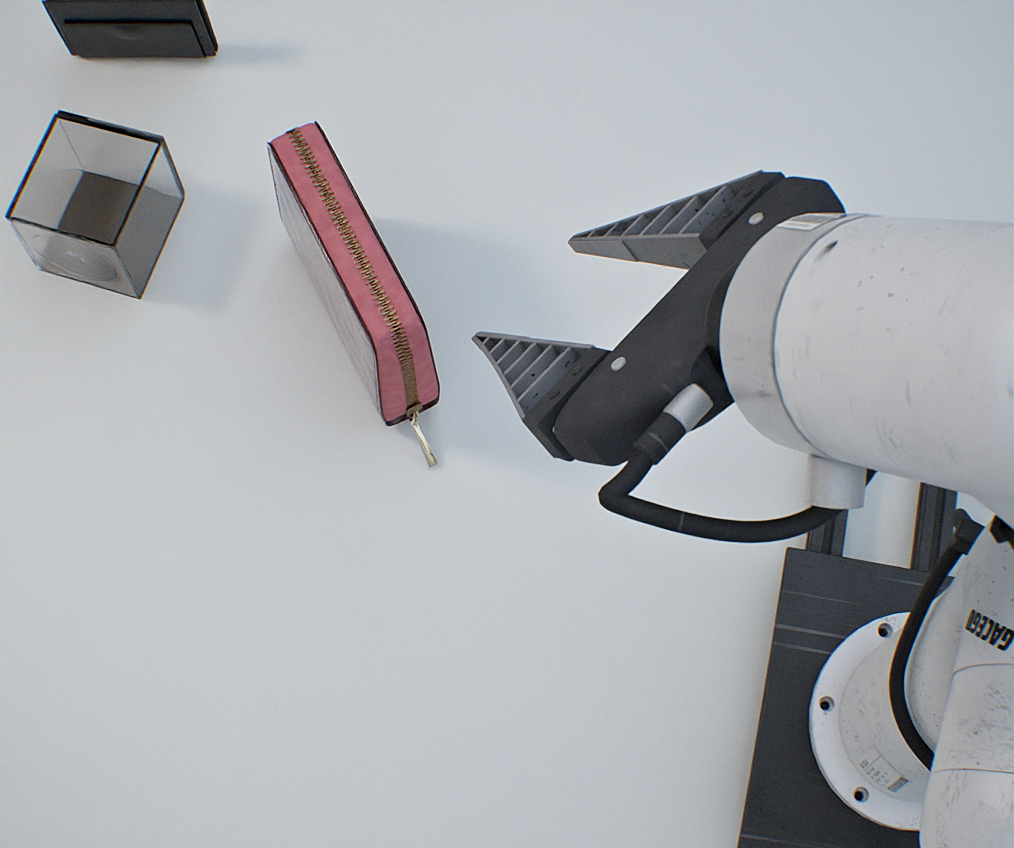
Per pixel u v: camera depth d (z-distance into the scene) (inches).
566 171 38.90
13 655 34.66
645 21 40.47
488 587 35.31
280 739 34.11
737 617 35.10
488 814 33.58
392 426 36.60
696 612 35.14
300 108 39.51
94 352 37.21
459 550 35.60
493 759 34.00
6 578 35.28
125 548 35.56
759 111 39.55
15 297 37.70
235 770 33.86
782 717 33.29
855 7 40.73
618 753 34.05
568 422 20.52
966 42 40.42
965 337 14.27
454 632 34.96
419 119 39.40
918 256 15.48
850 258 16.41
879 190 38.81
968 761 21.67
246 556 35.52
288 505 35.94
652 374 19.77
